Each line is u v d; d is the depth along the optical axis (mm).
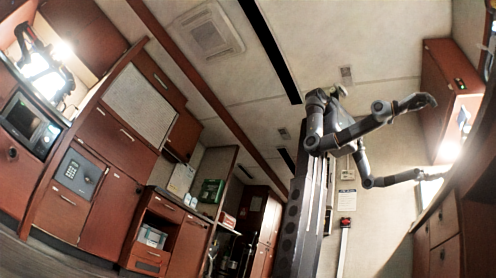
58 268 763
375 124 795
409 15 1149
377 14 1265
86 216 1312
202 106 2531
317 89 1073
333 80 1944
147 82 2006
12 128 792
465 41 885
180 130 2500
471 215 503
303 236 920
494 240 375
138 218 1676
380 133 1975
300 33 1635
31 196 874
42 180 940
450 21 993
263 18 1583
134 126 1850
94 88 1589
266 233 3719
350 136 856
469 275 383
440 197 751
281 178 3976
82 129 1366
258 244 3432
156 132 2088
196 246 2170
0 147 690
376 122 793
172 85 2272
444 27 1063
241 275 3143
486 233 417
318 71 1910
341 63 1760
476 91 791
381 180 1165
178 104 2341
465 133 755
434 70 1137
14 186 760
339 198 1825
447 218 657
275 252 4005
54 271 688
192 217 2184
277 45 1782
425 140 1650
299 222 935
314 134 967
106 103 1593
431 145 1447
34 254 686
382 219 1511
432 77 1210
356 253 1463
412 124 1819
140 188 1819
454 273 465
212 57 2016
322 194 1105
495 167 458
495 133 326
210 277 2770
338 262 1493
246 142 3082
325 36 1589
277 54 1849
